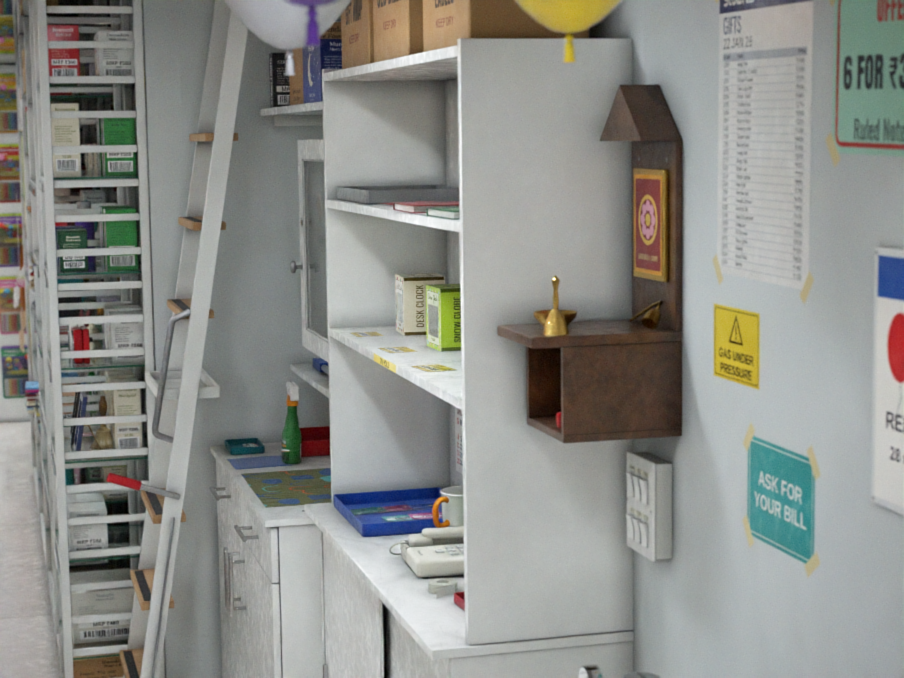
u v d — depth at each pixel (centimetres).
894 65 202.9
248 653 458.1
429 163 399.6
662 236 270.7
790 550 235.4
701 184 259.9
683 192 266.8
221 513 502.0
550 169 283.7
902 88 201.3
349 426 401.5
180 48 496.5
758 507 244.8
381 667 346.6
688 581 271.7
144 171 498.4
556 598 292.3
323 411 519.4
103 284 499.5
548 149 283.2
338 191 390.0
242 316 509.8
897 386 204.6
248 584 452.1
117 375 530.9
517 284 284.4
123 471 603.8
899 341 203.7
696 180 261.7
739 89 244.9
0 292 1067.5
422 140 398.6
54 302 495.8
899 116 202.3
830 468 223.4
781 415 236.7
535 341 263.4
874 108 207.9
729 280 251.5
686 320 267.9
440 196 365.4
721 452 257.1
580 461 290.7
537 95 281.7
